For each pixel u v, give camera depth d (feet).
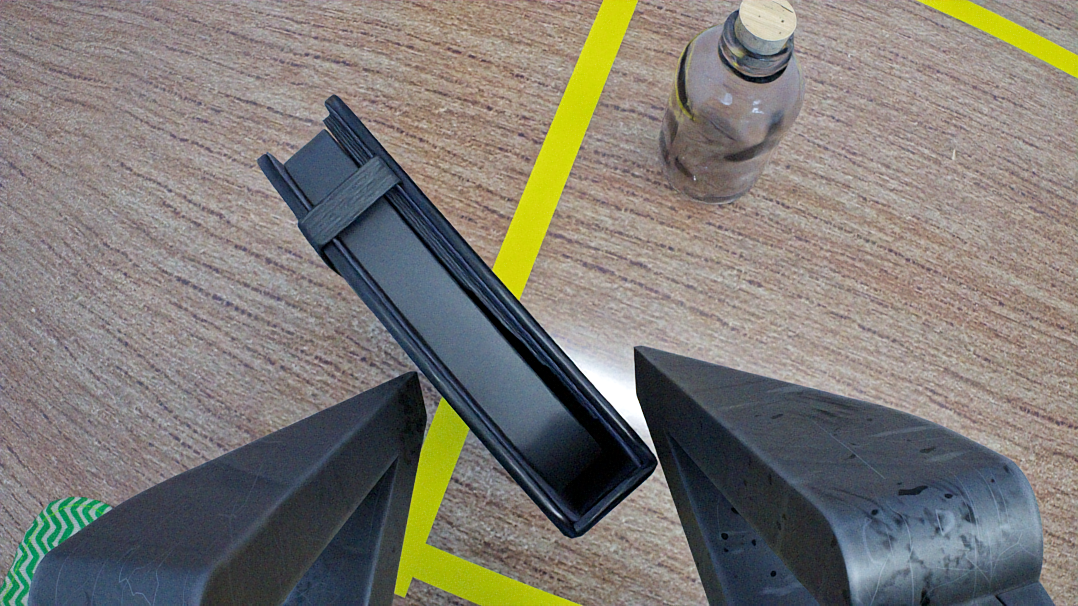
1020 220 0.881
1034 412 0.829
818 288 0.874
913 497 0.184
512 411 0.363
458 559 0.827
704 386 0.321
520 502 0.839
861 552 0.175
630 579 0.816
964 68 0.928
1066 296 0.857
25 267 0.925
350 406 0.353
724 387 0.314
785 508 0.214
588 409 0.361
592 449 0.377
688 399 0.314
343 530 0.339
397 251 0.380
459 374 0.367
